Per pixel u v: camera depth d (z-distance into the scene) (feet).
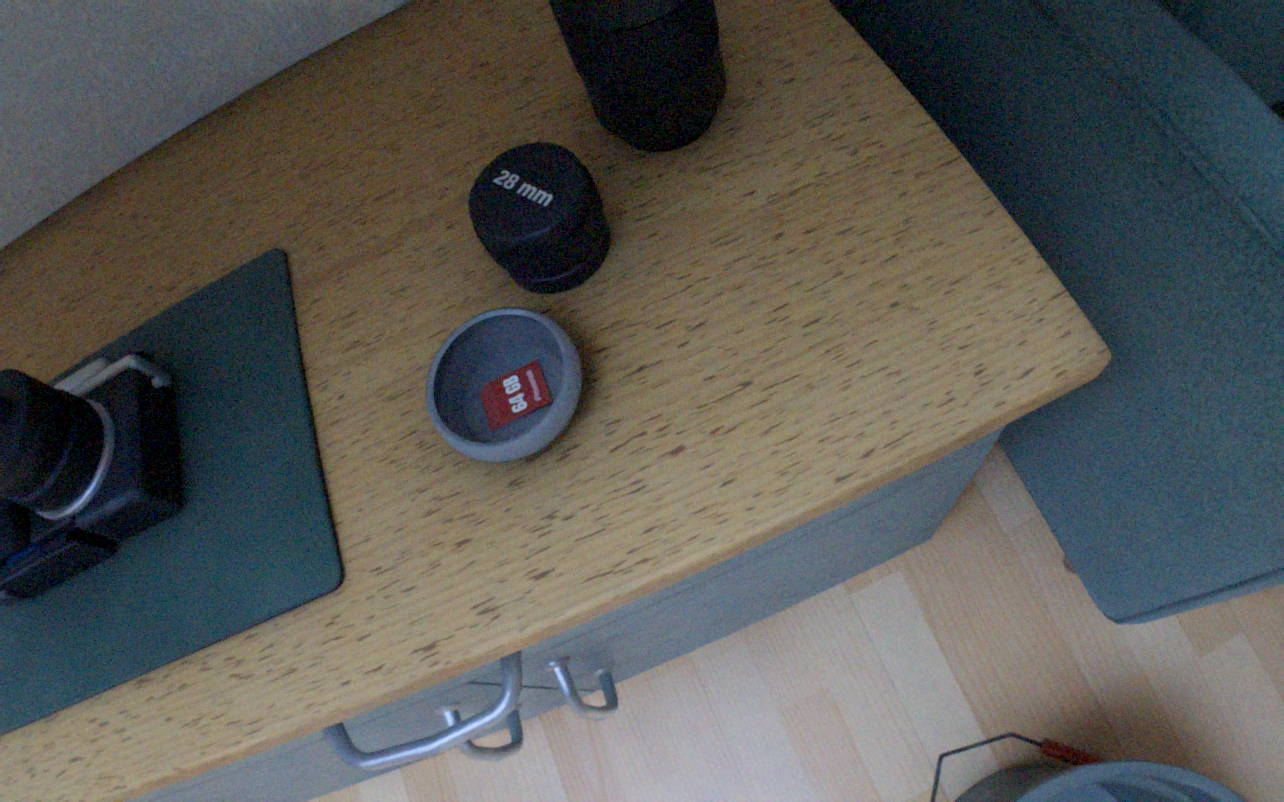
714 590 1.708
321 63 1.651
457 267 1.310
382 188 1.430
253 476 1.208
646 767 2.620
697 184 1.275
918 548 2.738
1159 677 2.366
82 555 1.153
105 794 1.048
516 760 2.716
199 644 1.105
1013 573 2.627
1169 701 2.326
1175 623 2.423
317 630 1.093
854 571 2.401
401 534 1.128
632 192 1.296
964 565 2.678
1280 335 0.977
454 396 1.159
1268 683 2.260
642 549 1.046
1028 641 2.522
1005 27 1.314
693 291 1.193
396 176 1.435
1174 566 1.528
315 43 1.671
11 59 1.345
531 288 1.239
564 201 1.107
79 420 1.097
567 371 1.064
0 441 0.983
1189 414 1.268
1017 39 1.296
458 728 1.298
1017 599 2.588
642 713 2.702
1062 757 2.102
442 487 1.146
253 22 1.556
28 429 0.995
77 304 1.519
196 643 1.106
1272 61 1.306
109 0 1.356
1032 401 1.026
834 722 2.557
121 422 1.170
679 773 2.590
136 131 1.641
